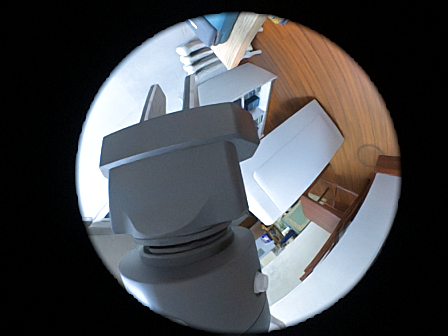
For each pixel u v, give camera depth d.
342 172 0.949
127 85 0.494
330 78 0.537
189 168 0.056
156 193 0.053
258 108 1.219
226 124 0.059
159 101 0.090
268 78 0.818
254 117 1.182
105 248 1.044
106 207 0.946
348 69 0.410
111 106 0.503
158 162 0.056
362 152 0.665
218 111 0.061
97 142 0.564
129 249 1.425
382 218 0.347
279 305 0.355
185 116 0.059
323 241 1.034
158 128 0.057
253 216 5.196
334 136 0.685
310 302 0.303
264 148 0.609
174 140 0.056
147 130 0.056
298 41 0.490
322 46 0.419
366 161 0.670
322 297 0.293
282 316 0.308
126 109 0.597
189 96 0.078
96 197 0.797
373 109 0.437
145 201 0.051
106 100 0.453
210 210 0.053
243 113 0.069
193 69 0.582
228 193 0.055
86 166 0.576
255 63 0.878
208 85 0.823
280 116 1.171
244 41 0.132
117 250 1.208
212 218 0.052
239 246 0.056
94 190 0.742
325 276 0.354
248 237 0.067
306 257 1.017
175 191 0.054
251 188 0.583
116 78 0.414
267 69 0.845
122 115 0.602
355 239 0.383
